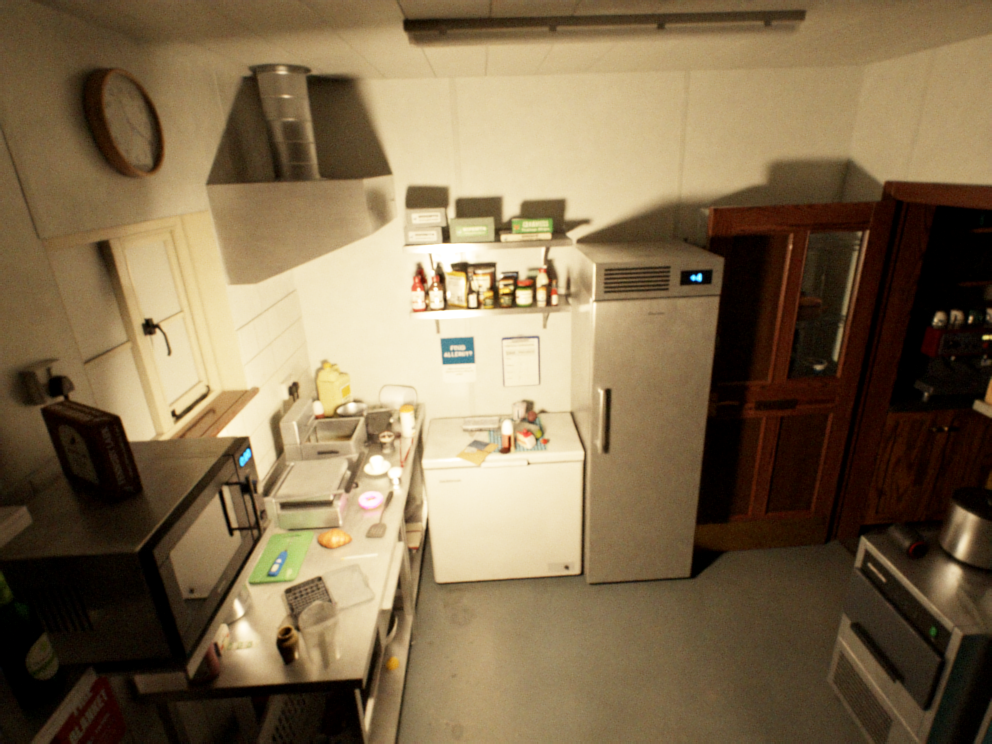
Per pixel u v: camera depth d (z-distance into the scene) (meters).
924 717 1.922
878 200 2.728
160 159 1.799
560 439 3.049
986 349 3.077
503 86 2.852
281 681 1.610
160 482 1.305
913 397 3.244
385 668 2.465
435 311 2.967
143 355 1.916
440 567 3.141
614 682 2.588
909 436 3.245
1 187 1.254
